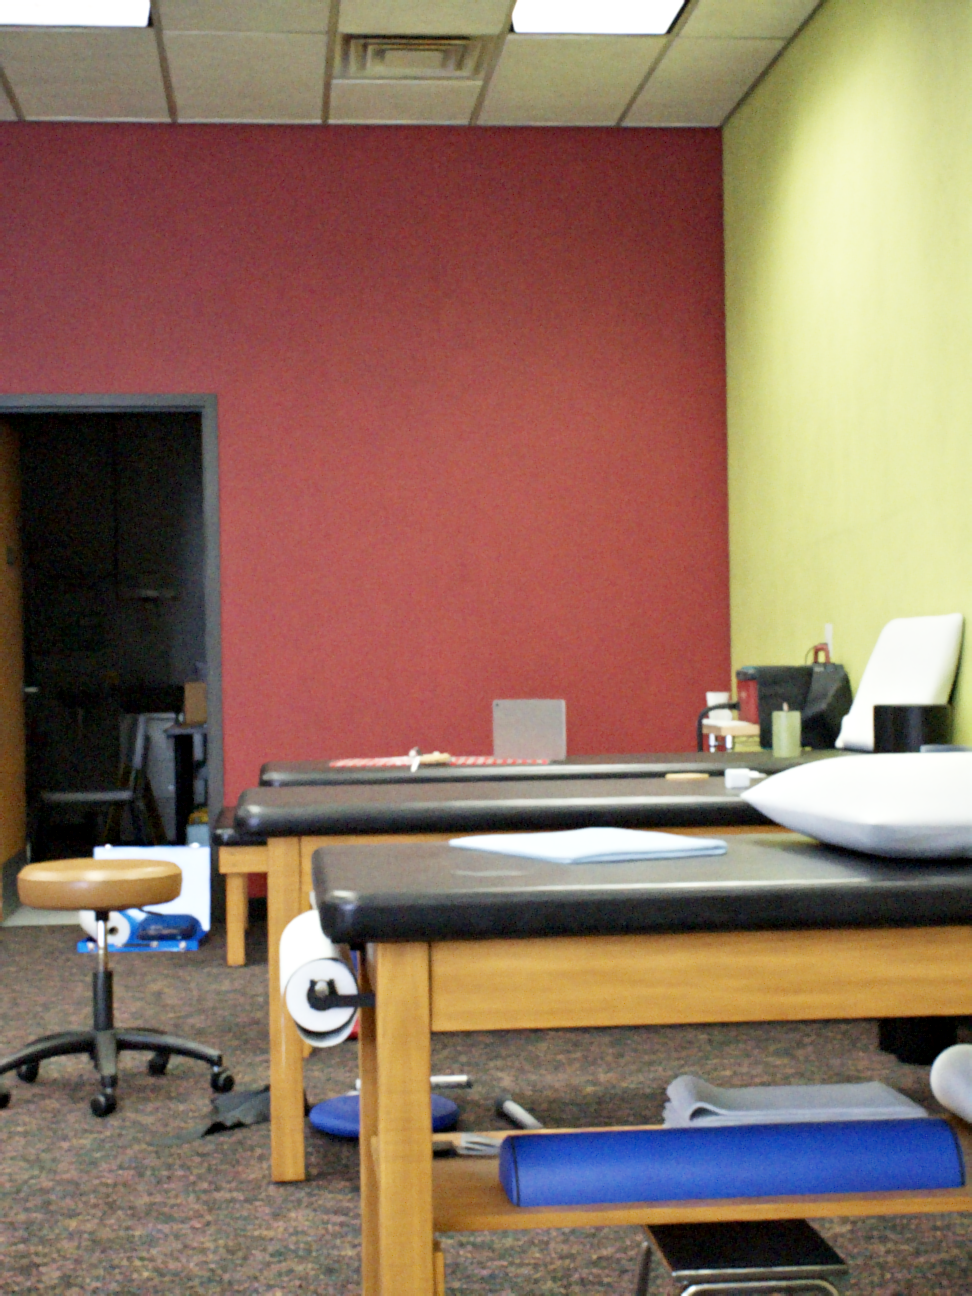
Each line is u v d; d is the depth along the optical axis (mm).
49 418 13525
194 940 8341
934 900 2700
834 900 2687
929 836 2778
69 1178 4452
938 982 2743
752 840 3275
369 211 9026
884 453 6826
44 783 13400
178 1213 4148
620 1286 3611
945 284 6188
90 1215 4146
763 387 8485
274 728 8968
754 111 8574
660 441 9138
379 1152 2693
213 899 8925
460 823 4377
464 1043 5958
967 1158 3052
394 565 9023
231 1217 4109
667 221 9150
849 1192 2866
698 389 9156
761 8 7509
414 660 9028
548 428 9092
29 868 5275
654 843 3104
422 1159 2669
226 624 8953
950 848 2808
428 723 9031
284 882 4376
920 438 6446
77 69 8125
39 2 7389
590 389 9111
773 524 8351
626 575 9119
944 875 2727
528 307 9088
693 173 9162
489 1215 2775
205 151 8962
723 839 3302
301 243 8998
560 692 9087
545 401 9092
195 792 12977
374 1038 3290
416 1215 2668
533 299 9091
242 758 8954
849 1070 5478
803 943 2727
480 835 4424
